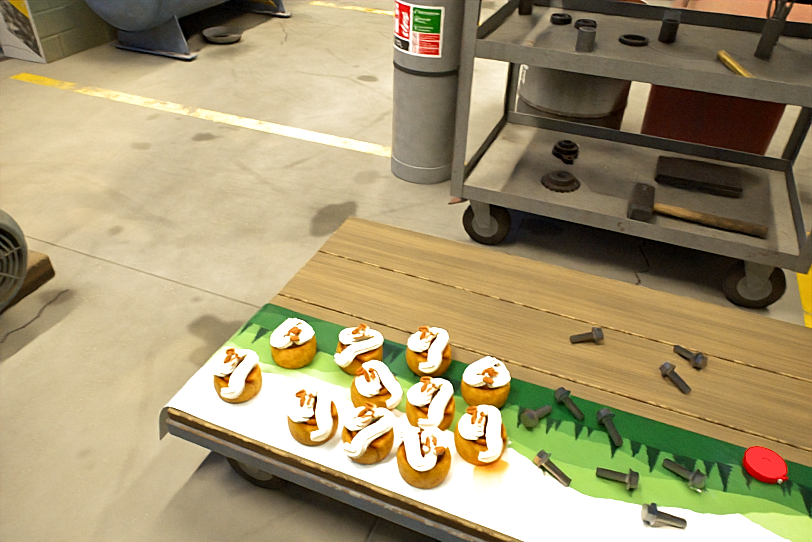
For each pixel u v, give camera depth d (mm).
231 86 2479
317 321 1048
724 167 1612
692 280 1508
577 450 848
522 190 1533
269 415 883
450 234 1645
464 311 1081
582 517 766
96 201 1733
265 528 958
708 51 1369
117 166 1905
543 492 793
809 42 1448
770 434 880
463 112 1378
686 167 1606
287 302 1088
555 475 803
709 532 755
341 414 888
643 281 1499
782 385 958
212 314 1359
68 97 2341
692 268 1548
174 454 1063
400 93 1743
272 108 2307
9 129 2099
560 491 795
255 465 865
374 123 2220
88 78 2509
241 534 949
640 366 983
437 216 1717
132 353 1256
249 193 1792
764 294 1389
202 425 871
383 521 972
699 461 838
